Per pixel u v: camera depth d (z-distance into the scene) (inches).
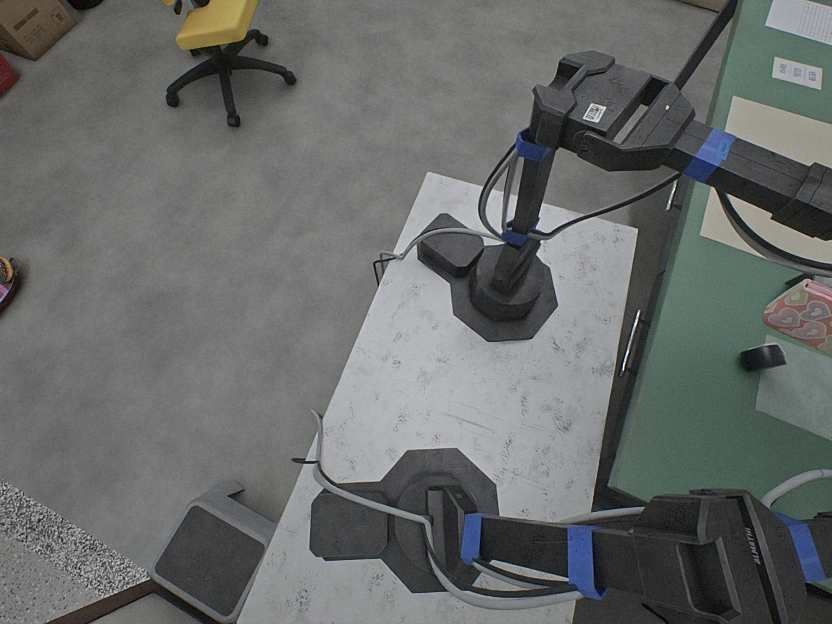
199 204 71.36
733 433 24.18
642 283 64.77
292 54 85.72
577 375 28.10
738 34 37.49
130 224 69.90
